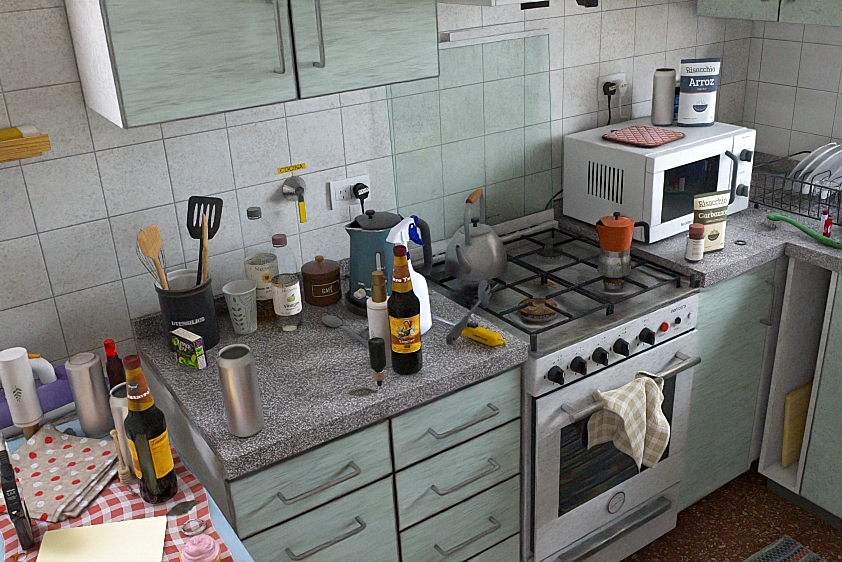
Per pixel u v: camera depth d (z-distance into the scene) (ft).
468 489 5.990
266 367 5.626
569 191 7.958
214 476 5.004
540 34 7.372
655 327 6.537
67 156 5.483
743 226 7.685
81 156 5.534
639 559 7.737
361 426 5.125
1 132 5.070
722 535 7.971
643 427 6.214
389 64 5.423
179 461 4.882
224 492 4.881
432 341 5.858
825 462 7.603
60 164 5.473
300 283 6.755
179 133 5.868
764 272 7.354
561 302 6.663
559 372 5.909
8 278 5.512
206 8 4.634
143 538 4.224
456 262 6.832
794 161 9.053
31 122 5.289
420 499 5.735
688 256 6.923
